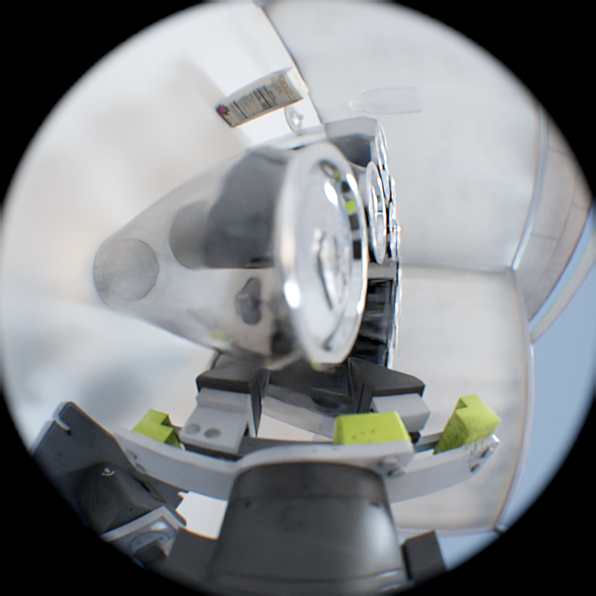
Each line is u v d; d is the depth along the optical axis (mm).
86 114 61
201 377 88
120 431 56
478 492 248
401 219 609
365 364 123
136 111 103
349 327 71
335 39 223
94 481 68
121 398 130
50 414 64
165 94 119
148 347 159
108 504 55
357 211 72
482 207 448
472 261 617
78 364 98
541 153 183
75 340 98
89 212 100
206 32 106
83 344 104
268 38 206
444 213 528
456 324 553
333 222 60
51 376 74
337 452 50
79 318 102
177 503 146
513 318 463
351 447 52
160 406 165
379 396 84
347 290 71
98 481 70
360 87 323
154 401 160
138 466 57
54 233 76
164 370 173
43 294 73
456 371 476
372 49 226
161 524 72
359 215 73
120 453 109
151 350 162
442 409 435
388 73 268
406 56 211
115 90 72
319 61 293
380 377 97
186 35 88
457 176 423
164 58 91
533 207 311
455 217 519
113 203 117
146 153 130
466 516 213
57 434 61
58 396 76
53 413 67
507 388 373
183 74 123
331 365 53
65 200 78
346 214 70
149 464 57
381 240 135
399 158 455
